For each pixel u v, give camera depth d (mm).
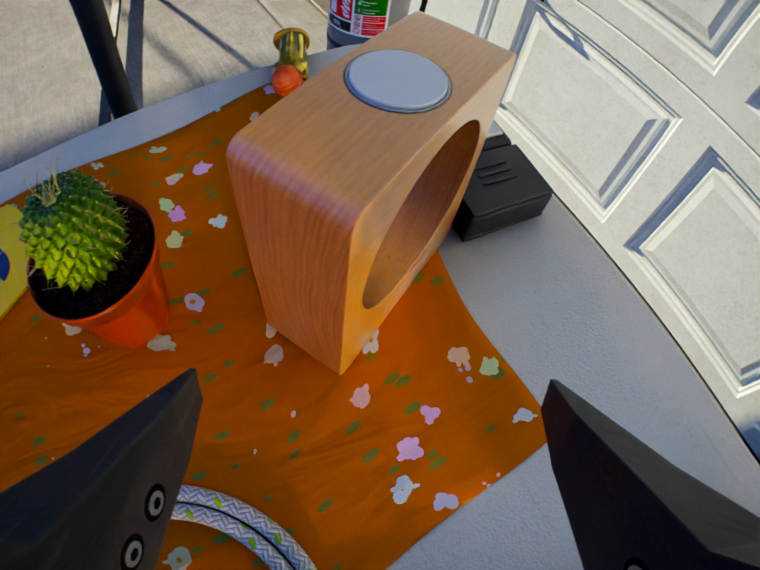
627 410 223
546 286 256
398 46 145
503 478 199
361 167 114
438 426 208
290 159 113
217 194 260
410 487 193
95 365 199
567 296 255
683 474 67
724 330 945
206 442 191
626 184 1074
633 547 66
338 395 210
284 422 201
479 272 255
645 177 999
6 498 51
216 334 217
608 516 75
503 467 201
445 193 214
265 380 209
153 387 199
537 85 1175
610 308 254
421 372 221
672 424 221
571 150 1178
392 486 192
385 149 118
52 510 51
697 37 724
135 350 207
